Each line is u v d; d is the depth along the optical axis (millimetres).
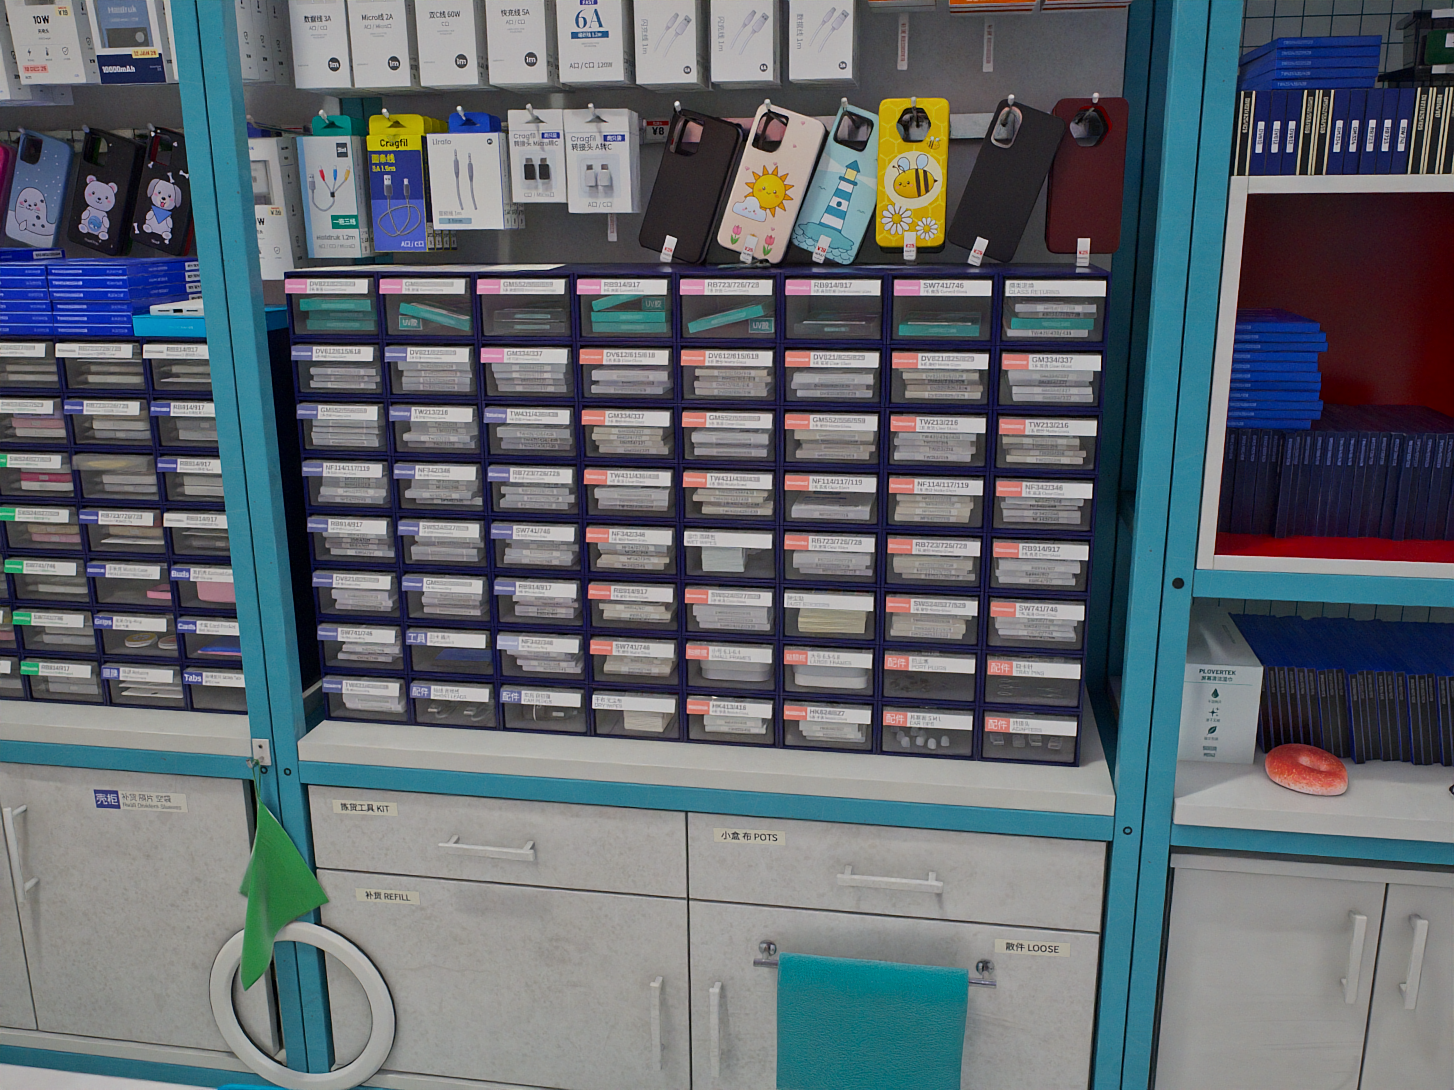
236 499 1505
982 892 1481
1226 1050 1515
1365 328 1627
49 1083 557
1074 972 1487
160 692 1699
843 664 1490
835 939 1528
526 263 1664
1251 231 1620
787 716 1518
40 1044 1771
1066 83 1595
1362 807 1386
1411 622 1642
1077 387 1390
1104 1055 1499
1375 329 1625
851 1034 1496
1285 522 1391
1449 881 1410
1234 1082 1523
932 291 1367
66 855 1691
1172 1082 1537
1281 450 1383
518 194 1541
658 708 1544
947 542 1436
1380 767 1483
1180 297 1273
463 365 1496
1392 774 1465
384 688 1601
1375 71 1362
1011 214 1445
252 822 1643
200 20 1368
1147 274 1641
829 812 1479
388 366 1508
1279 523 1393
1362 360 1637
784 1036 1516
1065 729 1466
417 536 1562
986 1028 1525
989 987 1468
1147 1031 1482
